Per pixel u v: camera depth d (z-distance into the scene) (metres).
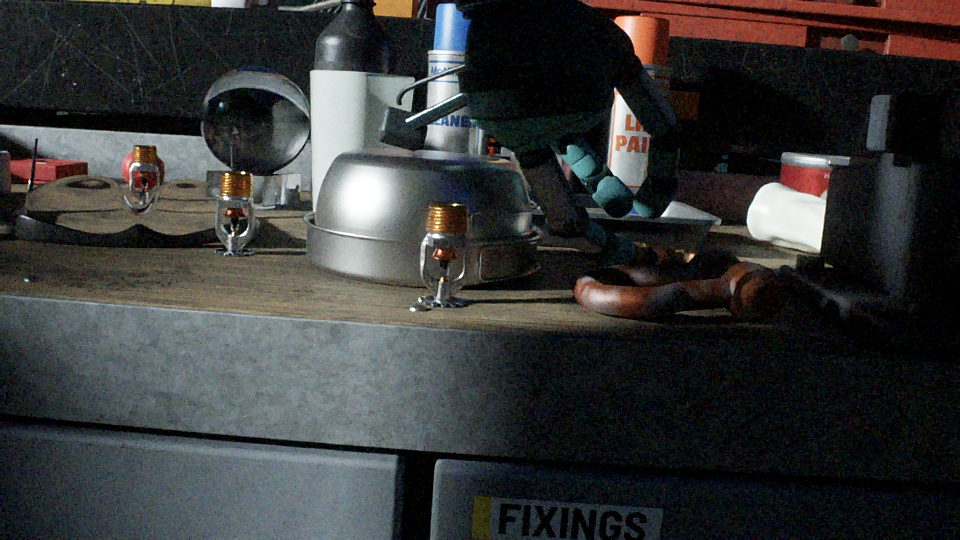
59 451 0.426
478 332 0.416
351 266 0.504
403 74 0.952
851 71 0.939
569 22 0.455
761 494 0.420
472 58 0.468
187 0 1.101
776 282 0.460
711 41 0.939
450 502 0.424
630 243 0.552
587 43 0.459
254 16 0.946
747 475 0.434
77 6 0.948
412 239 0.496
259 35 0.949
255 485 0.425
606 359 0.416
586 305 0.466
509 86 0.449
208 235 0.586
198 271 0.504
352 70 0.852
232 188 0.552
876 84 0.941
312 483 0.425
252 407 0.424
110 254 0.535
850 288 0.511
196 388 0.424
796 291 0.551
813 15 1.035
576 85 0.455
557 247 0.687
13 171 0.866
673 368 0.416
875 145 0.474
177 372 0.423
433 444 0.425
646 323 0.451
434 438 0.425
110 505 0.429
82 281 0.457
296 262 0.552
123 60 0.957
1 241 0.552
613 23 0.473
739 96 0.947
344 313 0.429
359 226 0.504
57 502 0.430
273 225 0.701
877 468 0.422
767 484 0.424
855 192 0.549
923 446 0.420
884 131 0.466
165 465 0.425
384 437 0.425
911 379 0.414
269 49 0.951
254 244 0.607
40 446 0.425
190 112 0.964
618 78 0.475
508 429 0.423
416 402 0.422
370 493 0.425
